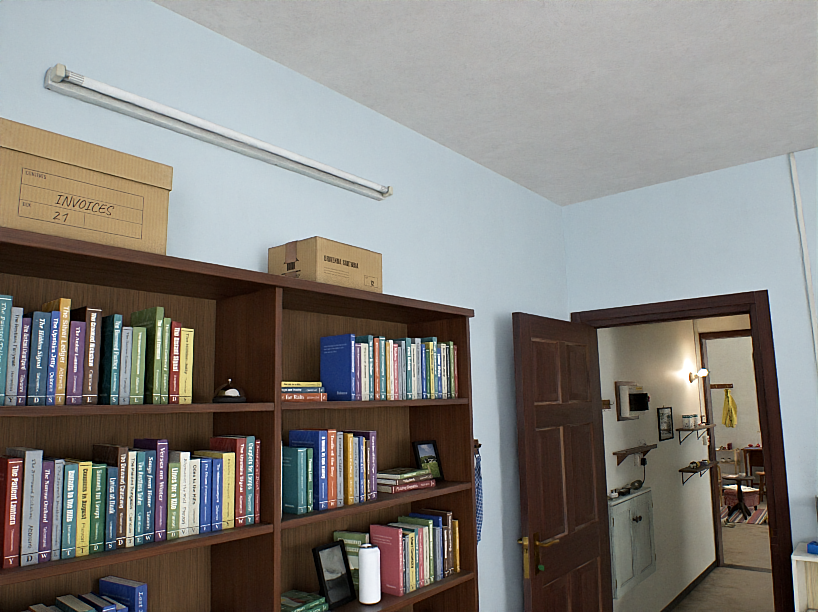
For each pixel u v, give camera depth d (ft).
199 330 5.532
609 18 6.006
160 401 4.343
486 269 9.615
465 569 6.863
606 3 5.766
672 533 15.138
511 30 6.207
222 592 5.166
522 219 10.761
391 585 6.063
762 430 9.346
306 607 5.243
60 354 3.849
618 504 11.606
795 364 9.142
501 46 6.498
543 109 7.976
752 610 14.158
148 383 4.371
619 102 7.795
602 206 11.557
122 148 5.205
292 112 6.808
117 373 4.115
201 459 4.533
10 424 4.243
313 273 5.640
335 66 6.837
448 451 7.203
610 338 13.309
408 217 8.223
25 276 4.440
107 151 4.115
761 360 9.468
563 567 9.332
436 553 6.513
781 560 8.915
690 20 6.028
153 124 5.460
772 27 6.124
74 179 3.933
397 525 6.489
